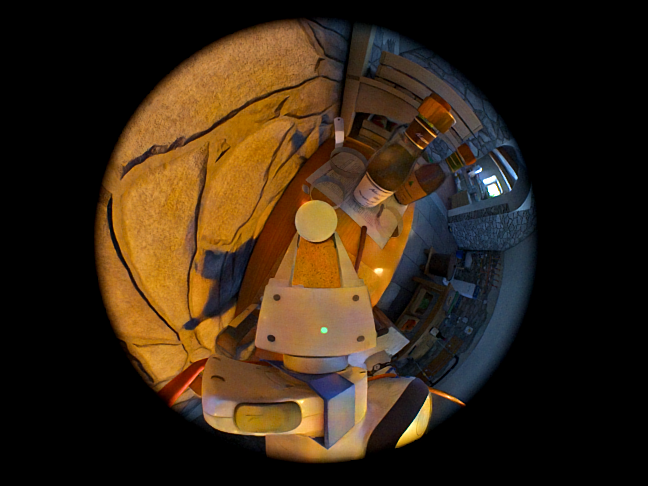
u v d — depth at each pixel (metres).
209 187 0.076
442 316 0.414
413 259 1.219
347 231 0.256
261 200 0.206
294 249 0.161
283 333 0.062
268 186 0.201
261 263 0.258
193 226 0.073
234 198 0.132
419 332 0.500
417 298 0.934
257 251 0.259
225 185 0.101
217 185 0.087
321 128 0.200
